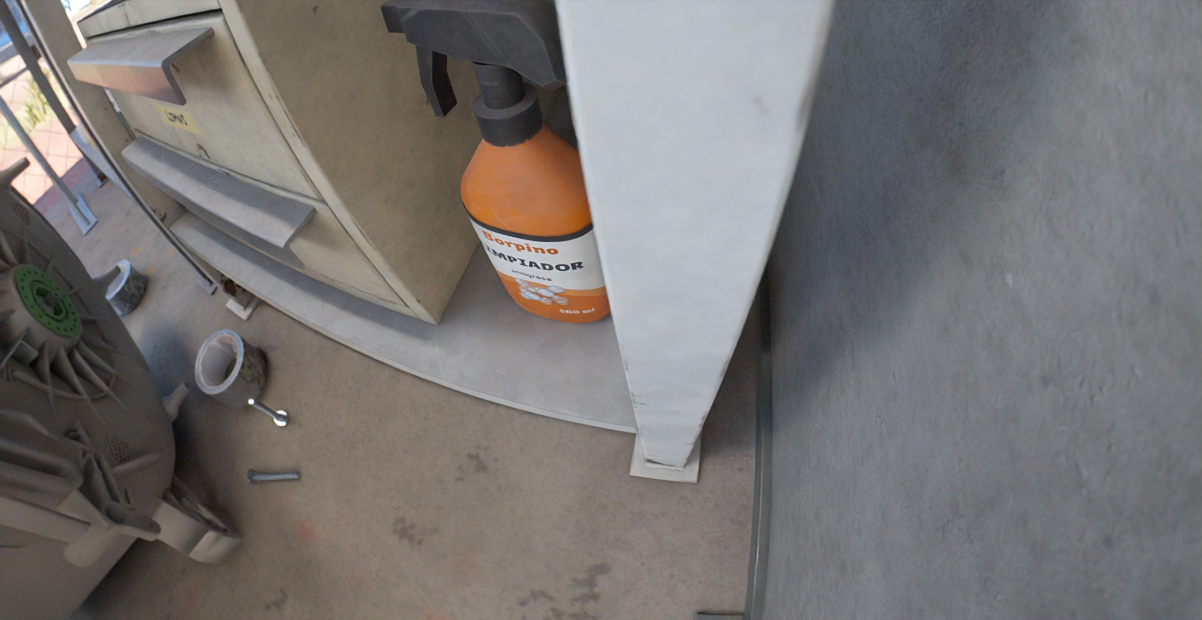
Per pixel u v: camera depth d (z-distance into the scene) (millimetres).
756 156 66
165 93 114
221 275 383
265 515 194
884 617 61
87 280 205
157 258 444
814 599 109
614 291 99
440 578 202
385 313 277
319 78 172
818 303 247
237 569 127
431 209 273
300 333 411
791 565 154
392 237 229
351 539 211
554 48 165
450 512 267
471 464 316
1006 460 57
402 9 165
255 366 333
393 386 378
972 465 68
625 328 113
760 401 323
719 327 104
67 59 169
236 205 193
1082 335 51
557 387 240
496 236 223
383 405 356
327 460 280
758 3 51
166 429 183
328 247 232
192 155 227
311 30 164
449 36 169
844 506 130
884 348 146
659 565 237
